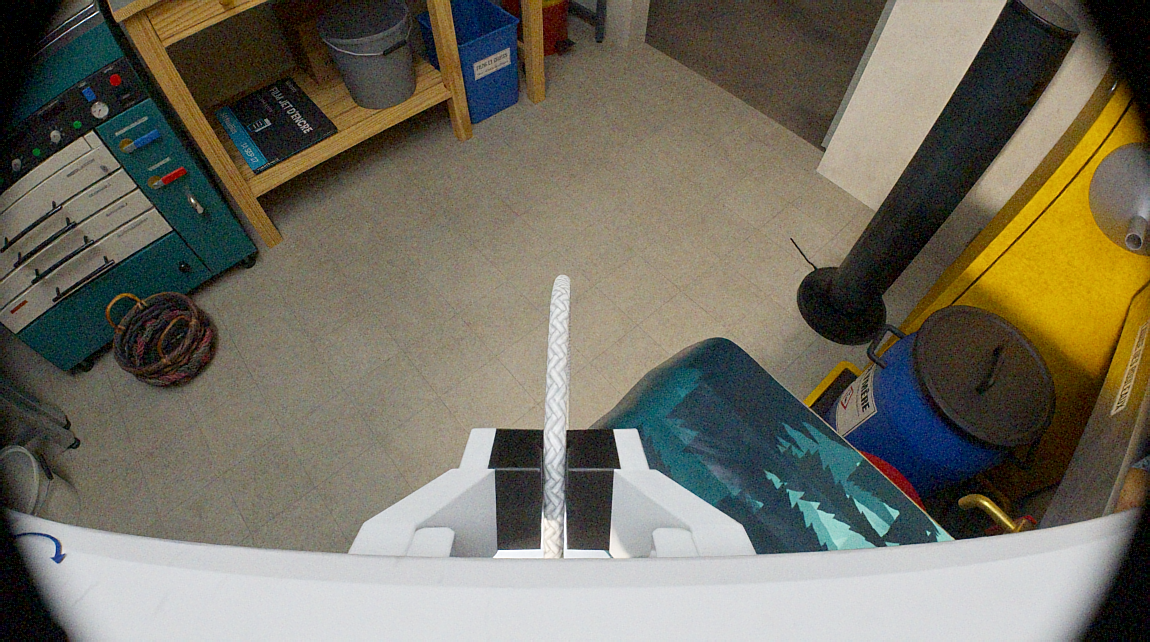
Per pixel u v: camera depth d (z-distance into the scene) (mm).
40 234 1131
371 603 50
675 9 2626
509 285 1686
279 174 1634
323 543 1263
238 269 1713
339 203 1873
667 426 498
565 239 1791
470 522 86
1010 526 574
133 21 1048
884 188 1800
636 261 1743
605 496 93
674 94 2228
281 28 1825
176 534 1256
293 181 1935
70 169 1102
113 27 1124
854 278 1455
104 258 1295
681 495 83
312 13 1877
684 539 72
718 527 74
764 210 1873
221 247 1558
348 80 1709
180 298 1448
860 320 1586
